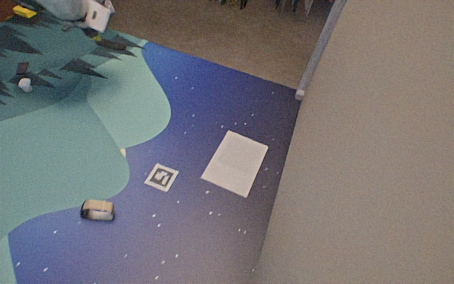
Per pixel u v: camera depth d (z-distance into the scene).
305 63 2.793
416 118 0.185
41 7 0.621
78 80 0.987
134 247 0.668
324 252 0.265
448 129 0.149
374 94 0.283
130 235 0.684
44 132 0.835
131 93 0.981
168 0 3.219
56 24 1.173
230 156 0.868
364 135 0.270
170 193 0.766
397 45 0.268
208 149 0.874
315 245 0.298
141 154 0.831
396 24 0.292
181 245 0.685
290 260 0.380
